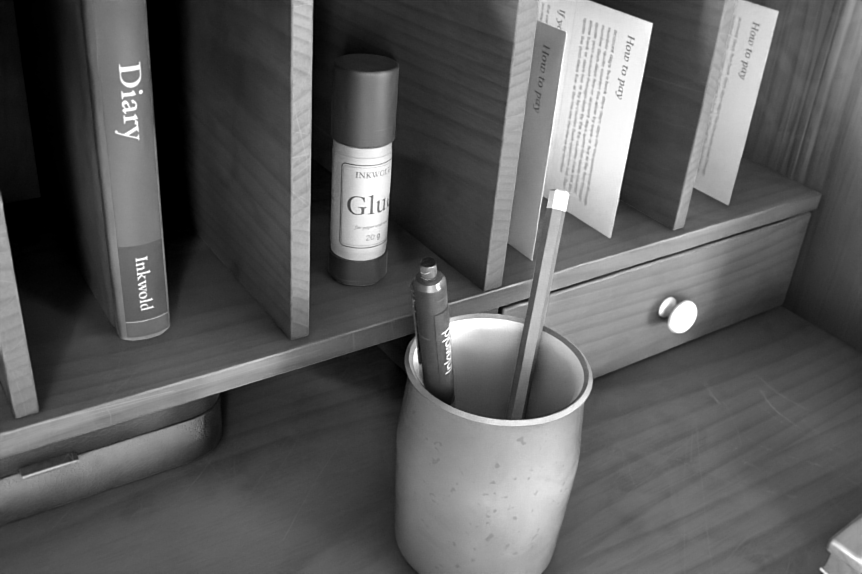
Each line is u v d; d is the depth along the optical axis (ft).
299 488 1.239
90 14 0.884
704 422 1.433
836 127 1.593
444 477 1.006
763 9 1.417
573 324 1.396
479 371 1.173
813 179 1.657
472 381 1.182
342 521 1.191
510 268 1.306
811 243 1.691
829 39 1.565
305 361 1.109
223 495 1.216
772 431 1.424
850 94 1.555
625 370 1.546
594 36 1.350
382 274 1.245
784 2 1.624
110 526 1.151
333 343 1.122
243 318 1.140
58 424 0.949
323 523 1.185
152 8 1.275
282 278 1.081
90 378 1.009
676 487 1.294
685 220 1.496
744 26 1.455
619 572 1.146
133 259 1.024
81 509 1.172
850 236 1.618
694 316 1.497
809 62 1.609
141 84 0.937
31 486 1.130
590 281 1.374
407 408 1.042
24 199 1.386
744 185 1.651
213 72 1.125
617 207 1.521
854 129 1.564
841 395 1.524
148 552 1.118
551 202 1.103
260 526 1.172
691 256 1.498
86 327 1.096
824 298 1.693
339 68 1.089
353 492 1.240
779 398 1.505
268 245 1.095
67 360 1.035
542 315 1.097
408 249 1.334
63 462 1.123
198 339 1.092
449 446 0.988
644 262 1.441
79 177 1.073
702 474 1.323
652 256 1.426
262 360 1.069
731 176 1.544
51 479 1.143
